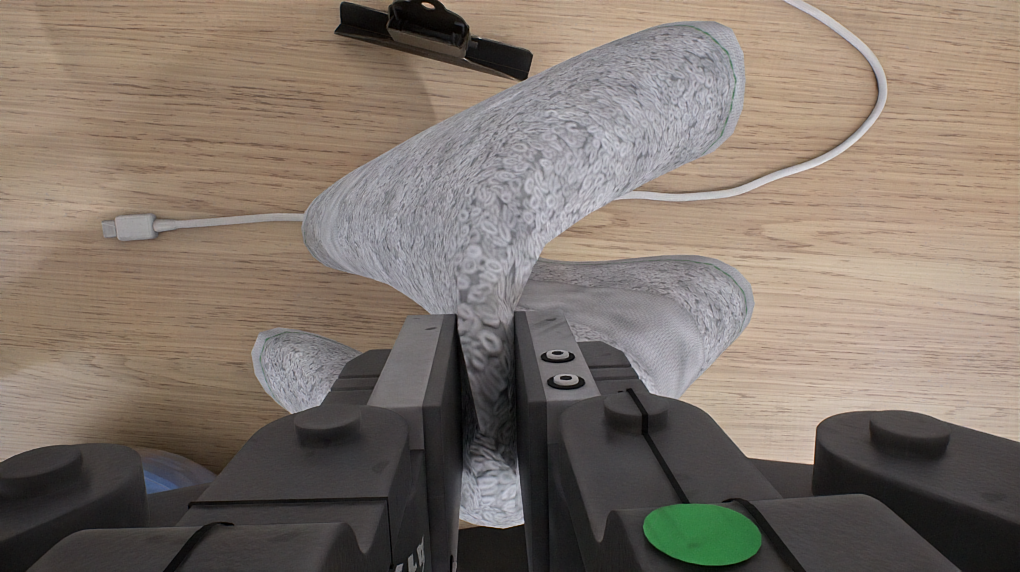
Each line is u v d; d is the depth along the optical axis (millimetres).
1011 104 320
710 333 169
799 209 325
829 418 52
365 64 311
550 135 106
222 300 326
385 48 311
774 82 317
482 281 89
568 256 326
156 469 279
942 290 333
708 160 321
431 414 59
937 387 340
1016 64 318
